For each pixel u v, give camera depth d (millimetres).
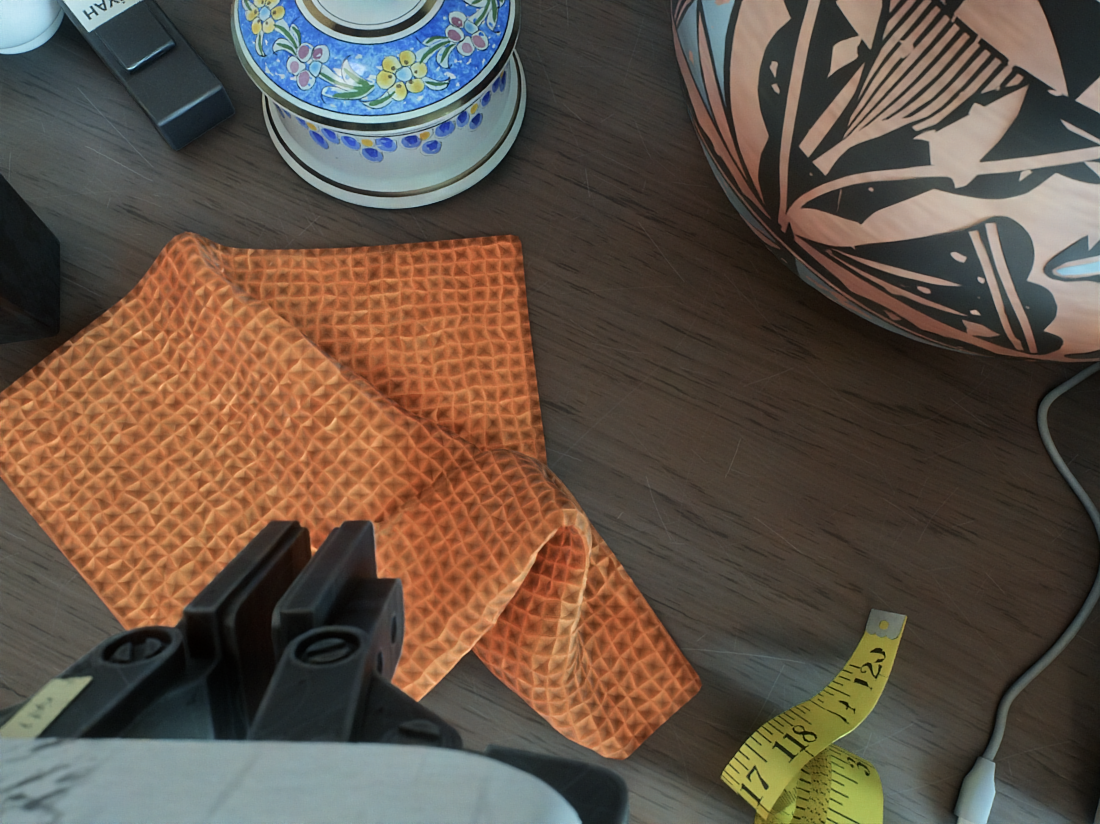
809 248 211
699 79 213
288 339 276
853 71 177
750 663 280
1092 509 299
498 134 316
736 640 282
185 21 333
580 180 325
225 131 320
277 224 311
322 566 123
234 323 278
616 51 342
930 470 302
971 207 176
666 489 294
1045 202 170
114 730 89
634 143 331
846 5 174
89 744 72
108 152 315
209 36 332
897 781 273
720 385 306
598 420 299
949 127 170
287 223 312
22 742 72
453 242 311
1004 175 170
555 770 89
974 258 181
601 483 293
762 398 306
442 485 272
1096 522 299
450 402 294
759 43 190
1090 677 286
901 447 304
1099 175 163
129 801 62
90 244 304
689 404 303
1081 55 146
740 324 313
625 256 317
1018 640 288
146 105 294
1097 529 299
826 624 285
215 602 110
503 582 250
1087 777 277
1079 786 276
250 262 303
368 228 313
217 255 299
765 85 191
